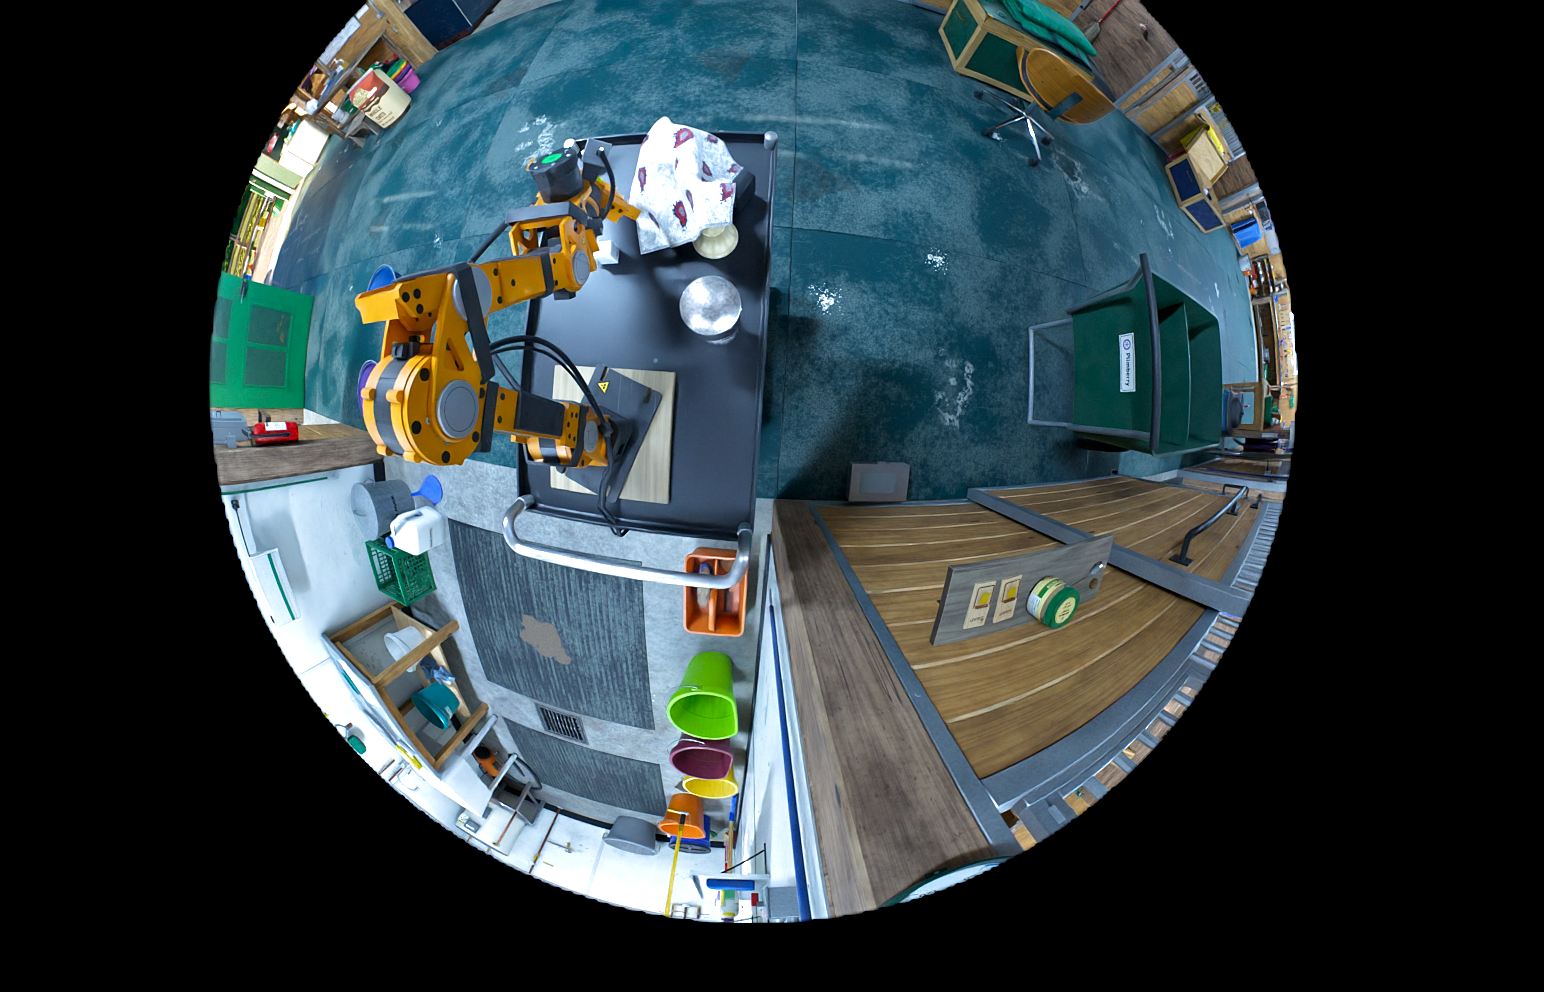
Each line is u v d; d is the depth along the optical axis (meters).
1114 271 1.473
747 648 1.383
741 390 0.575
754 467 0.554
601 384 0.552
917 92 1.494
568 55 1.490
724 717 1.162
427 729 0.929
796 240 1.449
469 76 1.489
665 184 0.493
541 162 0.320
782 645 0.736
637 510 0.566
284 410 1.133
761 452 1.417
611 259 0.559
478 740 1.025
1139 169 1.525
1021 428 1.430
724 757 1.158
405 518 1.165
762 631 1.299
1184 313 0.705
